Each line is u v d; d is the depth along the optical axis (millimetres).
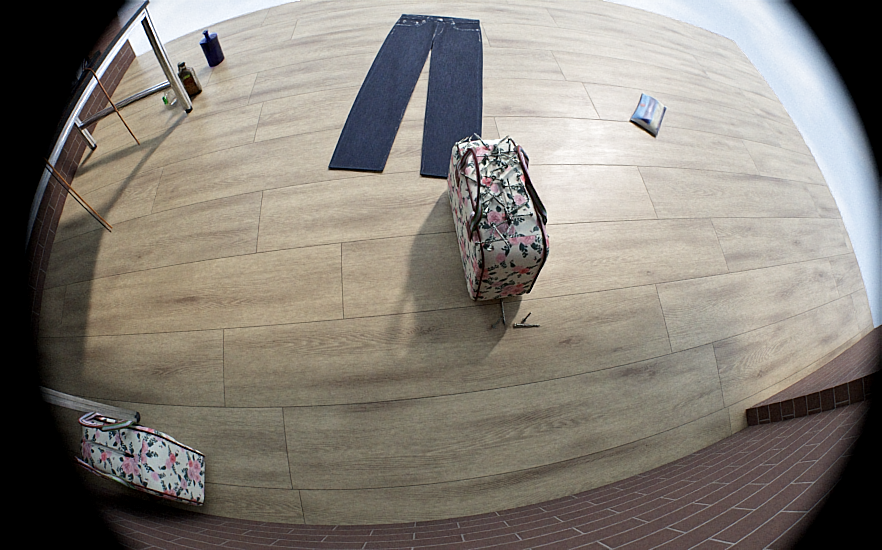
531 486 999
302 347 1096
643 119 1516
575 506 844
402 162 1354
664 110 1574
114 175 1272
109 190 1241
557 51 1695
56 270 1068
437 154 1366
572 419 1078
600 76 1651
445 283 1203
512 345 1148
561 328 1178
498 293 1111
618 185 1399
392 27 1680
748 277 1311
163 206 1229
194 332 1073
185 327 1074
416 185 1322
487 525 821
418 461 1007
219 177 1289
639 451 1048
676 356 1169
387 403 1060
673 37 1968
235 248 1190
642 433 1070
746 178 1524
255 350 1077
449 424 1052
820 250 1436
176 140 1353
